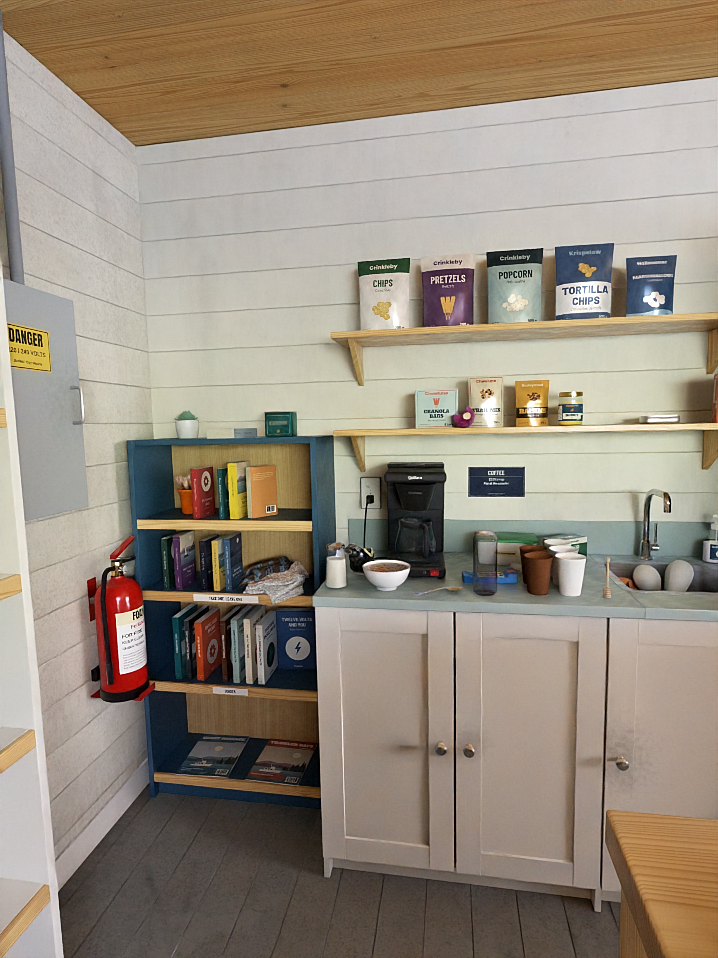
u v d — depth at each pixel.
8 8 1.352
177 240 2.034
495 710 1.467
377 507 1.992
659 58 1.592
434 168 1.851
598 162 1.763
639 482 1.850
